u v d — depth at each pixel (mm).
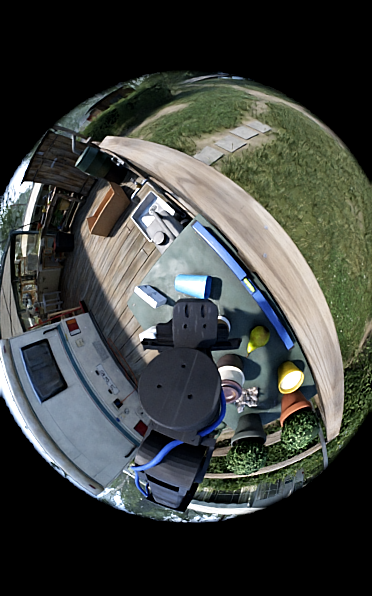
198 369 85
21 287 1349
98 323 1850
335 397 129
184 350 101
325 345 157
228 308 381
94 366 1407
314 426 120
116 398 1344
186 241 398
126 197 1285
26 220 1742
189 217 1112
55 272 2130
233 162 1180
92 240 1680
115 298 1580
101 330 1832
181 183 220
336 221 811
